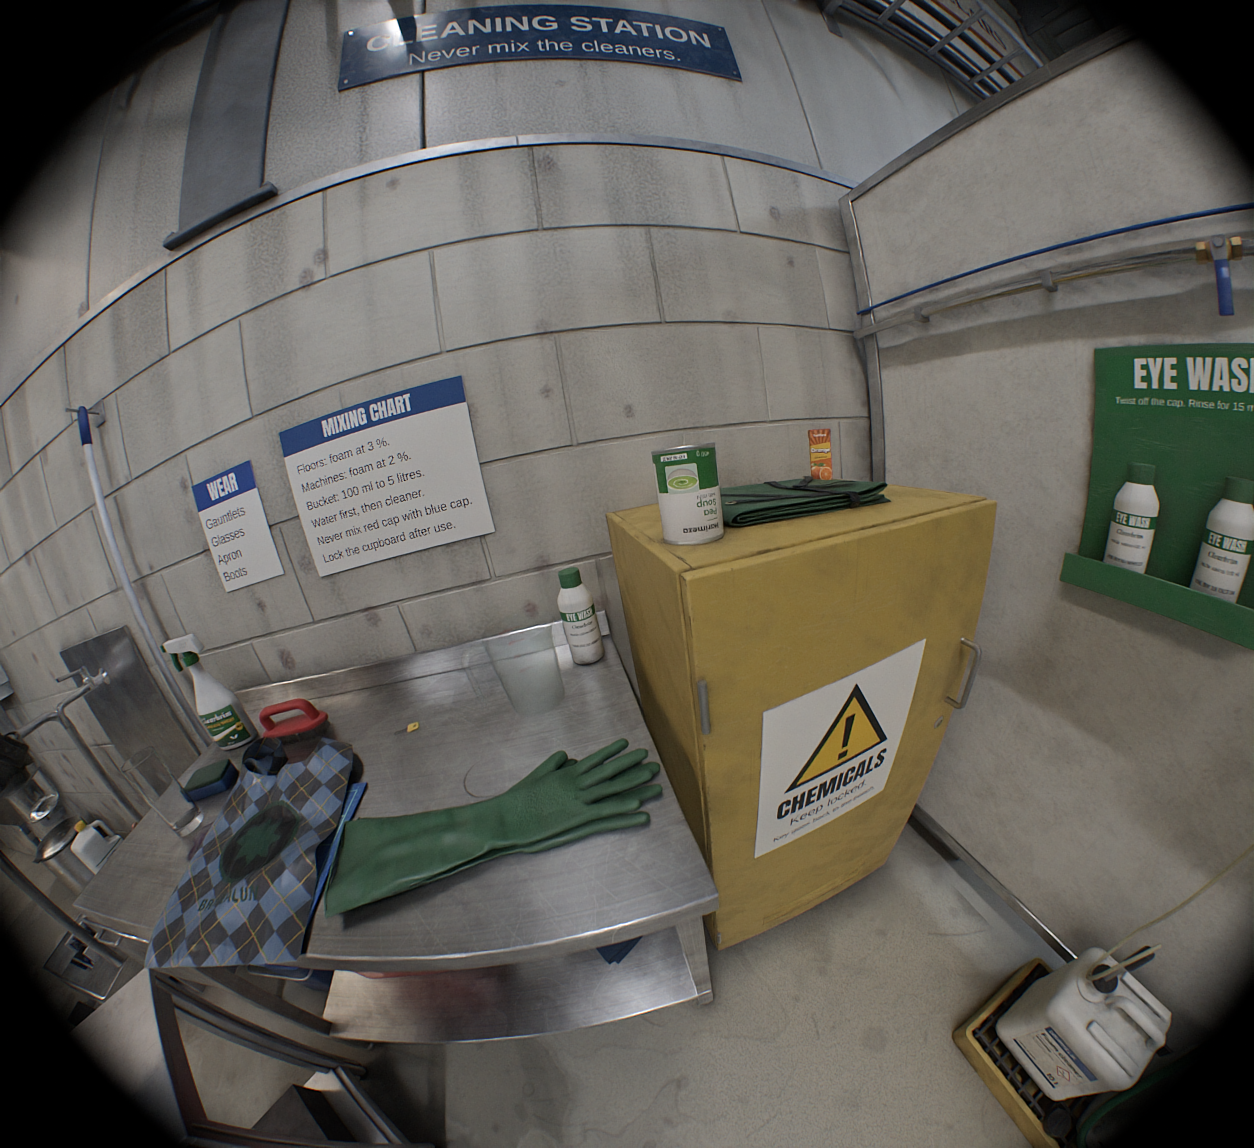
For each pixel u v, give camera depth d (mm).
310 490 559
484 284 542
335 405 532
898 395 712
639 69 418
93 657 409
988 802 606
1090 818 351
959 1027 331
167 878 190
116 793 445
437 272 509
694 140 513
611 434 695
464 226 490
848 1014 469
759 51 426
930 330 566
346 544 611
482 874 300
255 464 507
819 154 573
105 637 421
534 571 741
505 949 225
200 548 503
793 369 746
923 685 486
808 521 429
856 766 495
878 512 426
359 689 687
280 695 632
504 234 519
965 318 481
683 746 483
